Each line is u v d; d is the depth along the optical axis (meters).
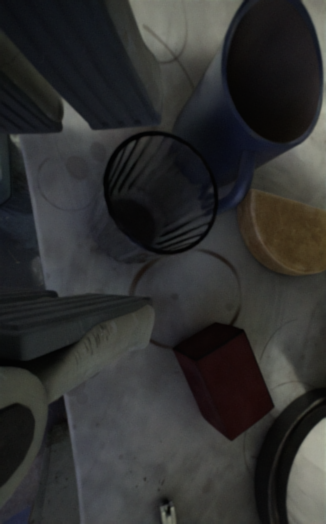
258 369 0.242
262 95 0.243
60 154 0.229
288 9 0.195
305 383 0.331
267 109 0.247
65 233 0.231
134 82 0.061
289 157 0.317
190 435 0.276
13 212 0.998
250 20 0.193
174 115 0.265
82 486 0.239
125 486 0.252
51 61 0.059
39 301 0.059
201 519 0.281
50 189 0.226
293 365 0.323
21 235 1.009
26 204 1.013
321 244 0.298
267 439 0.304
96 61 0.057
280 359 0.316
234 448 0.295
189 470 0.276
